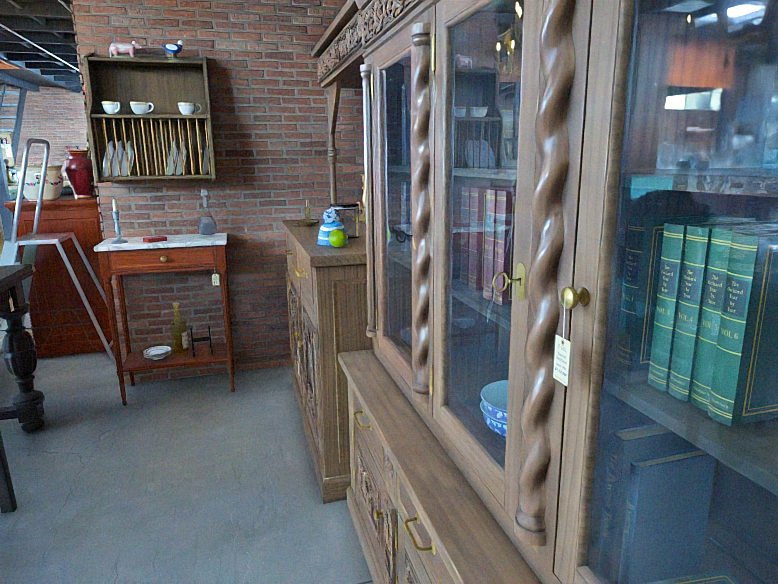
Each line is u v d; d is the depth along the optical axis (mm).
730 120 724
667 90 688
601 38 582
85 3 2516
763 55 715
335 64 2156
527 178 752
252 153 2855
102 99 2606
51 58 6882
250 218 2927
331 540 1716
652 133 696
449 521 940
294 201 2969
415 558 1138
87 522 1818
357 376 1572
